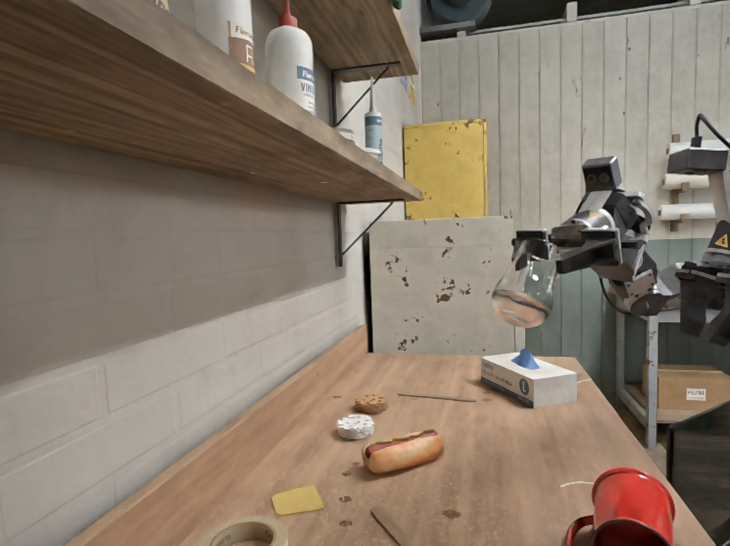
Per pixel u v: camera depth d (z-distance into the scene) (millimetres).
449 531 649
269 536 633
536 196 3475
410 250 1700
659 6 3228
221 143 528
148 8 270
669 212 3140
